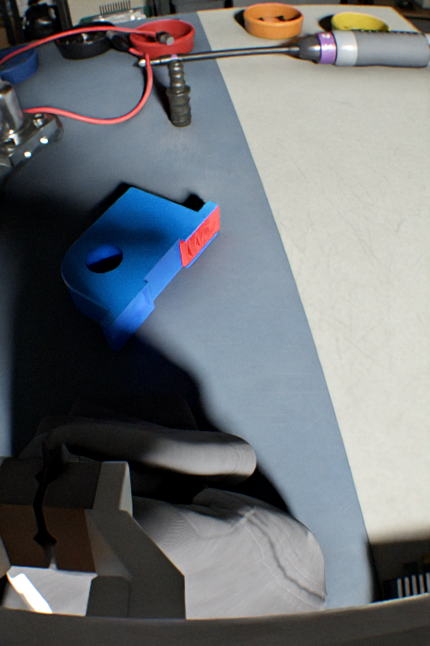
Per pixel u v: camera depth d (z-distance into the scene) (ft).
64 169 1.278
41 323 1.008
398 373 0.917
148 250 0.989
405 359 0.932
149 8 6.155
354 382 0.912
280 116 1.374
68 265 0.980
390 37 1.446
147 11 6.195
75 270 0.972
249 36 1.695
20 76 1.579
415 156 1.265
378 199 1.171
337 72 1.523
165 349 0.962
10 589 0.662
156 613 0.203
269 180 1.218
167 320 0.997
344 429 0.864
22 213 1.194
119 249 1.005
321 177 1.219
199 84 1.483
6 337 0.993
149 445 0.473
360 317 0.989
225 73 1.529
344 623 0.172
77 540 0.286
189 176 1.229
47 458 0.315
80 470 0.311
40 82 1.579
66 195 1.219
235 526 0.513
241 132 1.324
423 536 0.746
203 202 1.174
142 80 1.519
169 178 1.229
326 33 1.457
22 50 1.584
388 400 0.888
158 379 0.928
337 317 0.991
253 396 0.901
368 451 0.838
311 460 0.830
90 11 6.393
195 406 0.895
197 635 0.168
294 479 0.814
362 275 1.046
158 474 0.609
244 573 0.585
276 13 1.760
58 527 0.282
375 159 1.257
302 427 0.864
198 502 0.525
